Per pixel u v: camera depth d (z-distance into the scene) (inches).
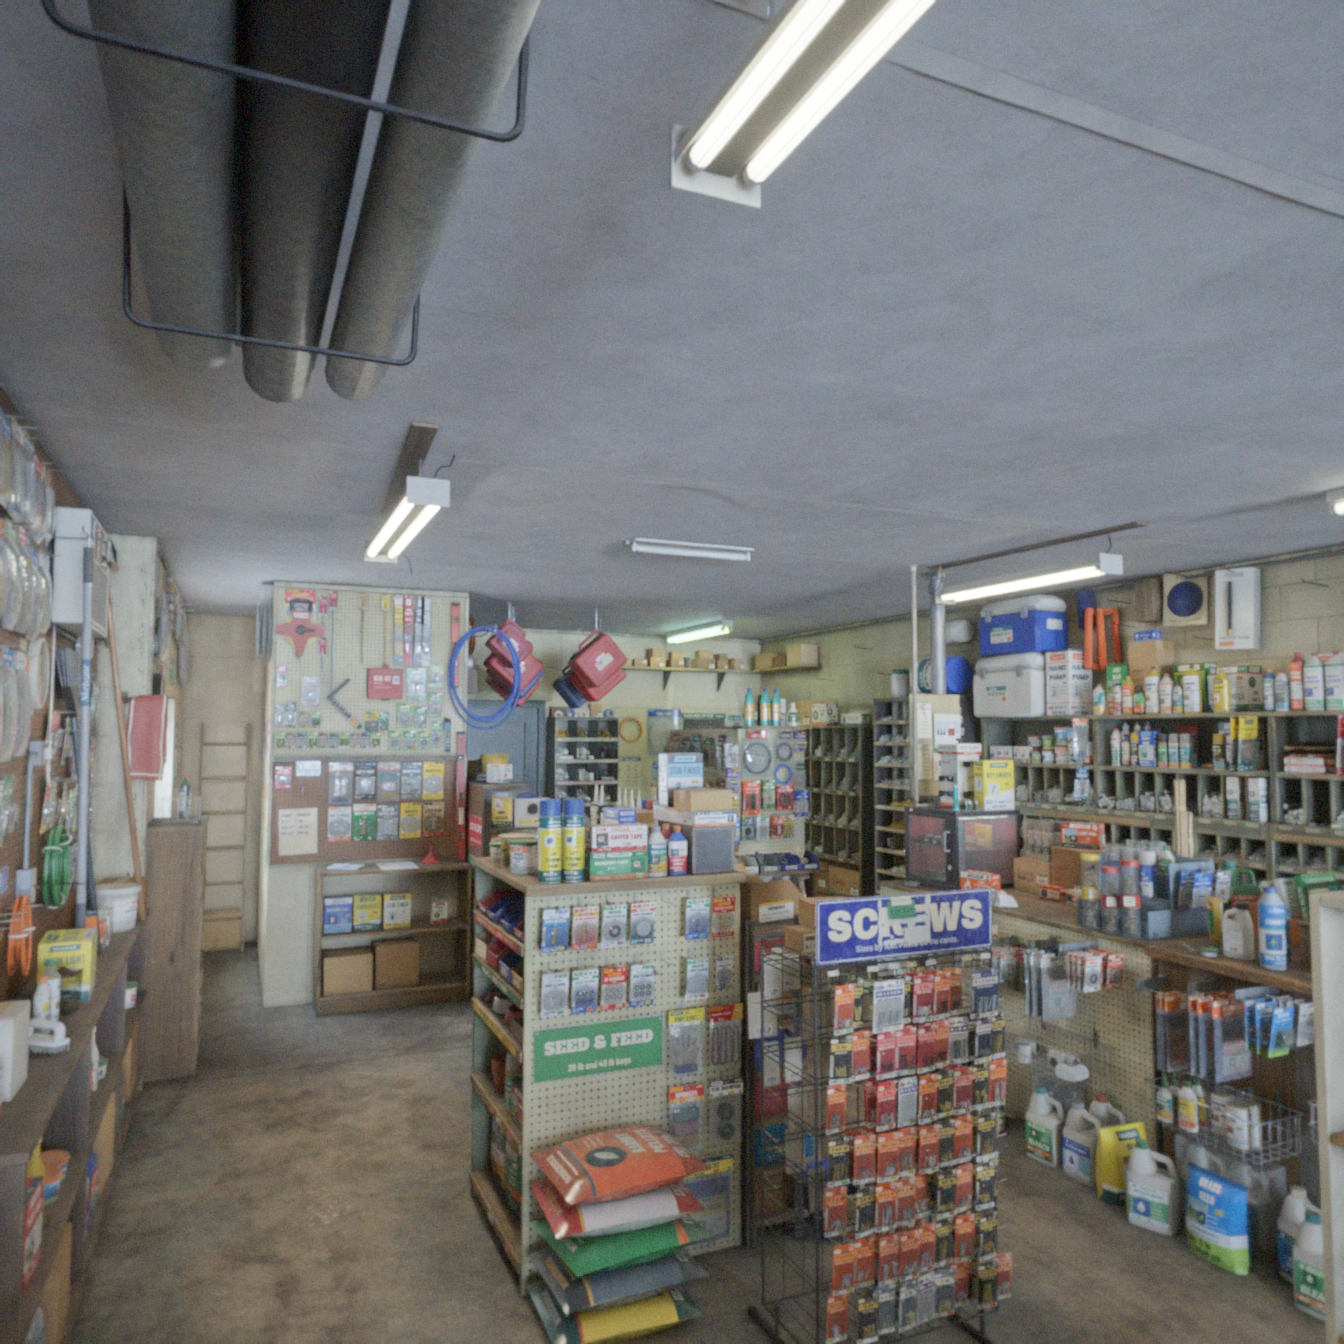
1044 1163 160.50
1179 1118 139.65
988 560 224.14
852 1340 107.15
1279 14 54.12
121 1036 155.82
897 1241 104.35
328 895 257.88
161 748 195.41
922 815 216.02
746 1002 136.03
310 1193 149.63
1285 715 201.10
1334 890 148.62
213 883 314.48
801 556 219.71
